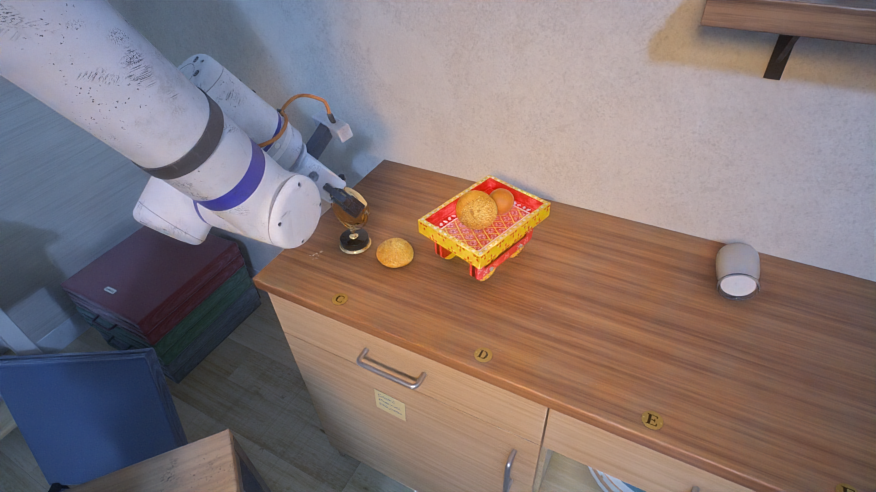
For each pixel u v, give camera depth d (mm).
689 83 833
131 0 1380
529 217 891
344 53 1142
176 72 450
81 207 1816
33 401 1296
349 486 1445
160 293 1621
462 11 946
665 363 774
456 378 857
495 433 914
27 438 1348
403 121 1184
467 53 995
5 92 1508
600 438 762
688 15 773
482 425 918
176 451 672
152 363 1278
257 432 1590
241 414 1642
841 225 854
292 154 787
